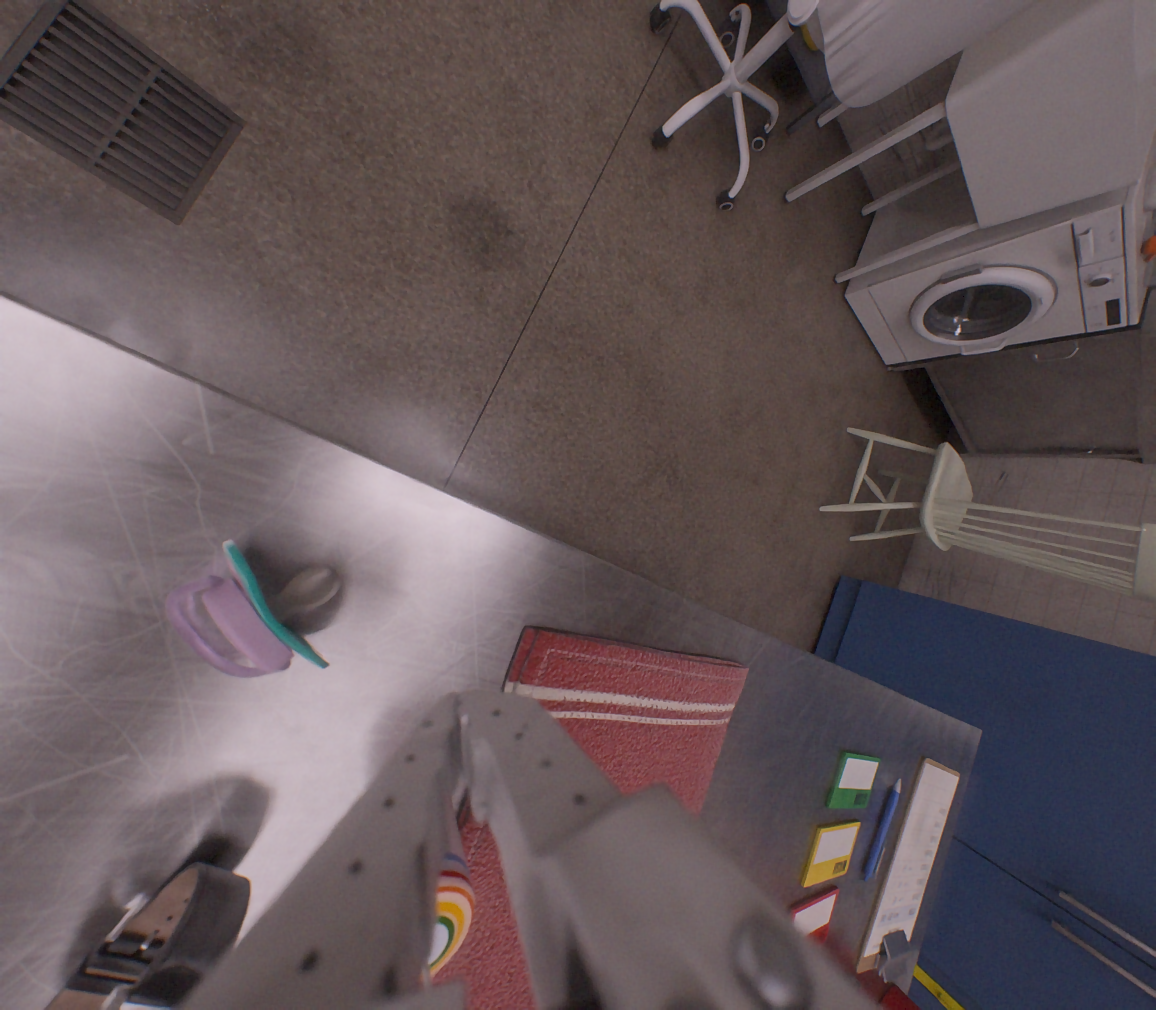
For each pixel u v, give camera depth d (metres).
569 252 1.144
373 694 0.175
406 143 0.904
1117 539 2.018
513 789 0.062
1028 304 1.546
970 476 2.609
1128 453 2.070
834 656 2.037
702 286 1.429
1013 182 1.243
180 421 0.133
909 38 0.815
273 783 0.159
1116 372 1.692
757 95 1.263
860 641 1.948
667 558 1.497
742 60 1.157
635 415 1.338
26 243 0.645
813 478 1.964
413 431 0.982
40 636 0.122
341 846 0.054
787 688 0.360
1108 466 2.147
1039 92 1.049
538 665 0.205
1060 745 1.362
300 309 0.839
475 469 1.074
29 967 0.129
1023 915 1.281
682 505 1.506
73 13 0.643
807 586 2.055
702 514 1.570
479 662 0.199
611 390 1.275
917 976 1.413
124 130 0.685
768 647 0.335
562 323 1.158
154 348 0.734
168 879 0.145
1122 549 1.993
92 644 0.128
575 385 1.205
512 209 1.045
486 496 1.099
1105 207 1.222
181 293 0.744
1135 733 1.261
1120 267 1.333
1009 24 1.081
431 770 0.068
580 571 0.225
